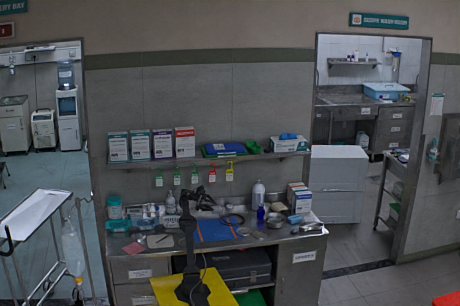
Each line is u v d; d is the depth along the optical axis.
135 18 2.858
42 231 4.554
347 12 3.176
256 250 3.268
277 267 3.122
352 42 6.442
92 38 2.834
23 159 6.361
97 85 2.942
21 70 6.495
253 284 3.138
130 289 2.934
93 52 2.867
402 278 3.932
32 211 3.129
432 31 3.391
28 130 6.583
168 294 2.650
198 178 3.343
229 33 3.040
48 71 6.616
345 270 4.091
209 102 3.168
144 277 2.925
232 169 3.080
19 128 6.314
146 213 3.318
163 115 3.122
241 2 2.984
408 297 3.663
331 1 3.121
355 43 6.459
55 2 2.688
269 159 3.425
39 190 3.452
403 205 3.999
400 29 3.319
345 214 4.874
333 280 3.954
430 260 4.177
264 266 3.102
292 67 3.220
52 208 3.193
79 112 6.778
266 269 3.115
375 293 3.749
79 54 6.610
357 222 4.908
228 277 3.064
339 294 3.761
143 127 3.117
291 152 3.174
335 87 6.606
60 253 4.203
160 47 2.964
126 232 3.059
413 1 3.263
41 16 2.695
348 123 6.879
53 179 5.768
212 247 2.930
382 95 6.237
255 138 3.340
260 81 3.201
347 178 4.726
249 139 3.332
